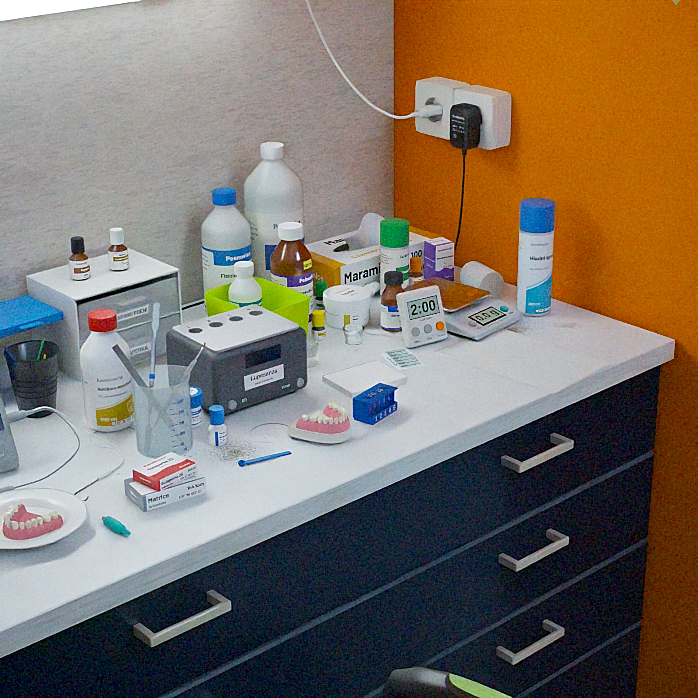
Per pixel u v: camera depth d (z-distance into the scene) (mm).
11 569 1545
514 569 1971
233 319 1950
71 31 1982
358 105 2374
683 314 2095
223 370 1847
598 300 2208
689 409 2133
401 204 2482
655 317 2135
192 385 1891
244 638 1699
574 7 2094
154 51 2081
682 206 2045
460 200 2373
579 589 2147
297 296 2103
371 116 2400
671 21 1977
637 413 2122
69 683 1539
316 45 2279
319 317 2103
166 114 2125
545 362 2031
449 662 1981
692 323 2087
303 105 2296
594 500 2109
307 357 2060
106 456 1785
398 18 2368
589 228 2184
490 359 2044
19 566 1550
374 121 2408
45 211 2034
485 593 1993
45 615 1471
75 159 2043
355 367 2003
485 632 2019
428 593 1908
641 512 2204
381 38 2367
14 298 2011
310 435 1803
